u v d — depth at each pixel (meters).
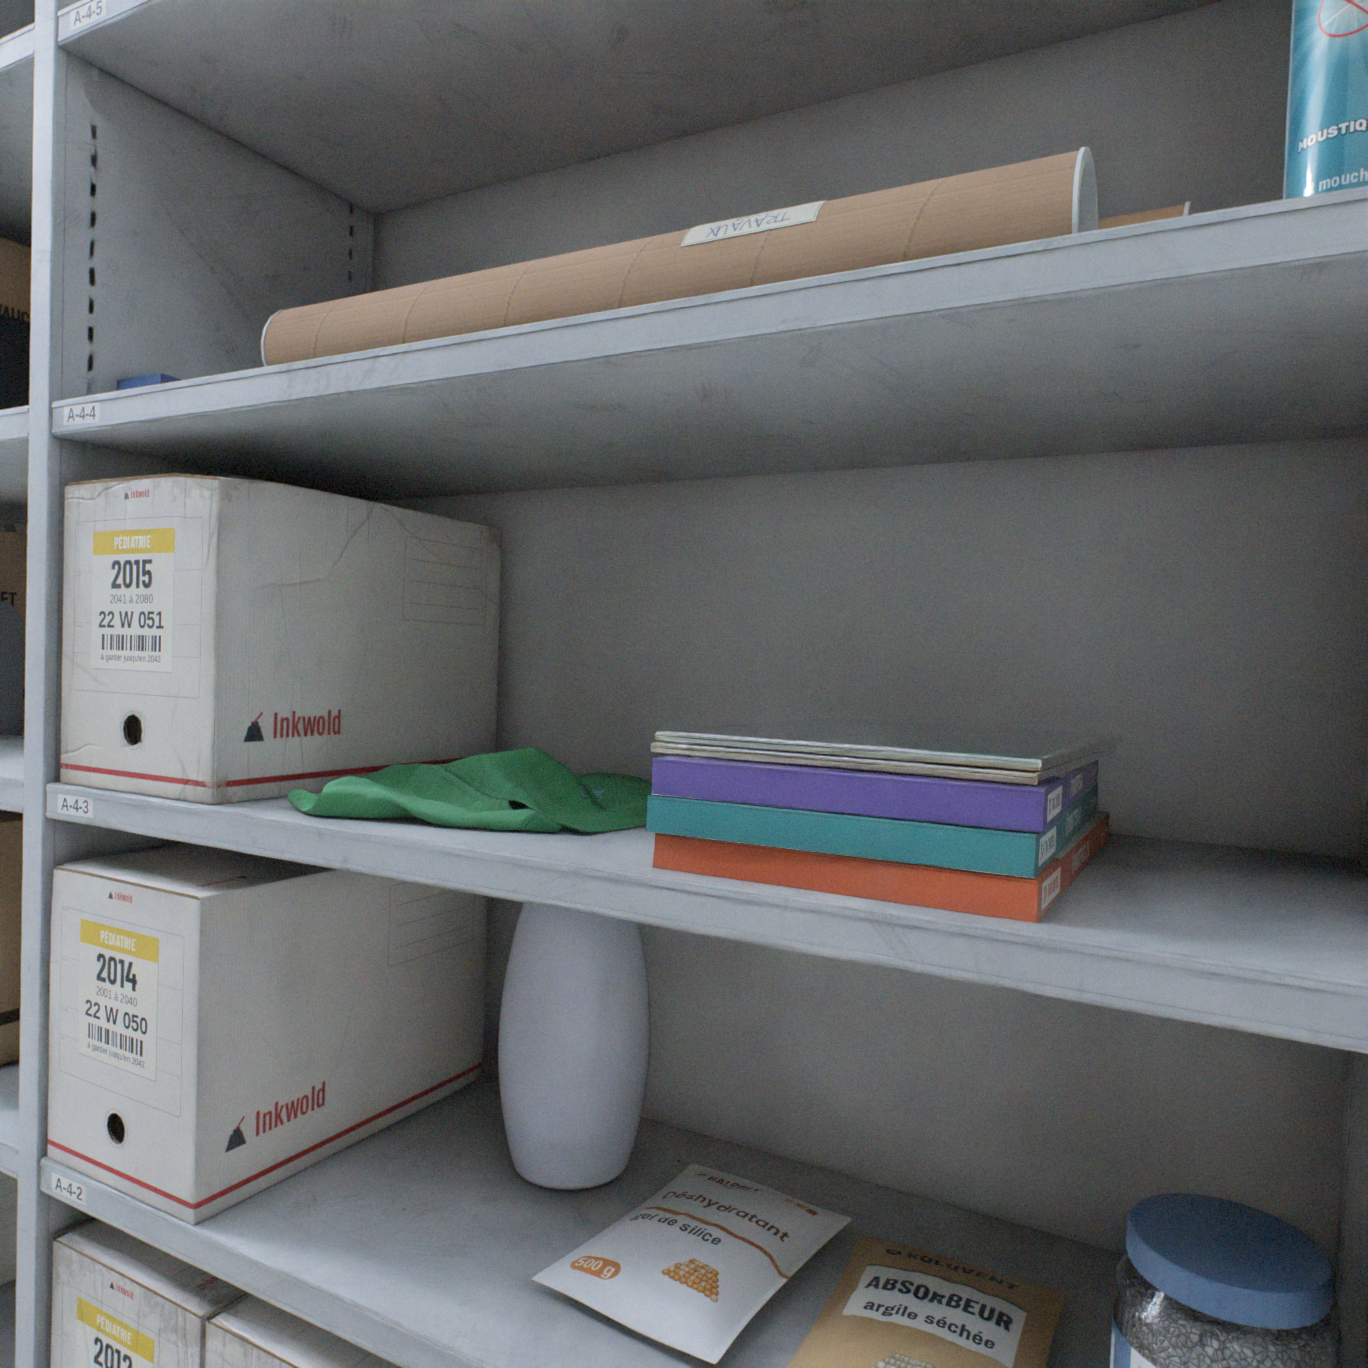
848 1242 0.797
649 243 0.660
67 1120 0.868
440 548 0.991
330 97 0.924
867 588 0.907
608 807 0.819
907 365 0.585
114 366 0.915
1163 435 0.732
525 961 0.854
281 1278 0.739
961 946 0.499
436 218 1.147
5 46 0.897
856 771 0.554
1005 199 0.544
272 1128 0.848
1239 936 0.487
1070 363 0.571
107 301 0.907
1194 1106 0.785
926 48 0.822
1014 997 0.849
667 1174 0.893
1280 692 0.755
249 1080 0.826
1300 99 0.489
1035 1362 0.647
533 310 0.696
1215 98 0.772
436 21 0.808
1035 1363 0.646
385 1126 0.961
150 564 0.815
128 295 0.923
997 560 0.853
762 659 0.957
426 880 0.666
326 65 0.874
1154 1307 0.546
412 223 1.164
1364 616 0.729
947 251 0.561
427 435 0.814
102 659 0.846
